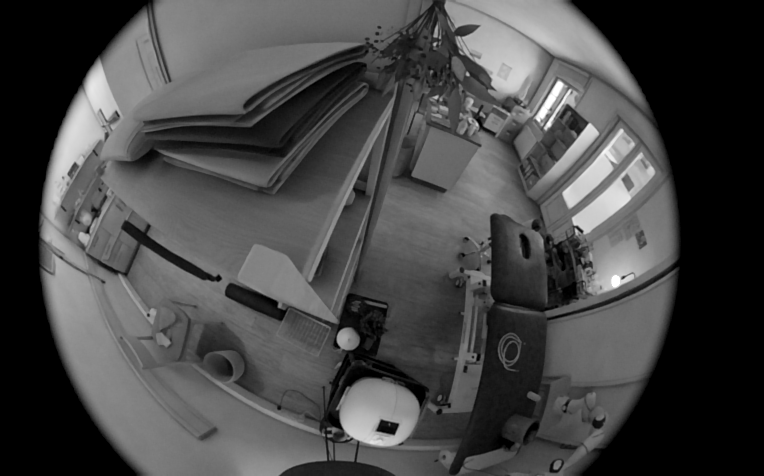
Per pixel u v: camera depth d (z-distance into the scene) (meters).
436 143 1.676
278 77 0.093
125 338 0.470
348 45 0.169
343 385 0.745
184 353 0.863
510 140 3.304
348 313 1.093
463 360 1.234
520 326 0.864
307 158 0.187
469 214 2.149
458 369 1.222
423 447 0.899
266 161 0.149
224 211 0.151
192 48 0.196
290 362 1.306
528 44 1.307
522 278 0.995
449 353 1.429
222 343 1.277
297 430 0.906
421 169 2.043
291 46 0.186
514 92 2.580
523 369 0.734
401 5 0.142
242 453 0.436
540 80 1.884
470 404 1.046
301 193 0.166
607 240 0.917
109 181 0.163
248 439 0.580
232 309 1.430
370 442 0.440
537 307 0.948
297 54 0.156
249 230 0.145
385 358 1.393
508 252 1.057
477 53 2.225
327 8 0.165
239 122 0.094
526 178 2.584
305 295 0.158
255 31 0.203
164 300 0.935
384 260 1.781
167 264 1.492
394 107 0.344
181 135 0.116
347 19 0.187
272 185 0.163
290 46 0.187
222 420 0.622
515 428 0.474
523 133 2.849
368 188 0.562
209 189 0.161
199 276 0.860
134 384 0.308
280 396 1.158
